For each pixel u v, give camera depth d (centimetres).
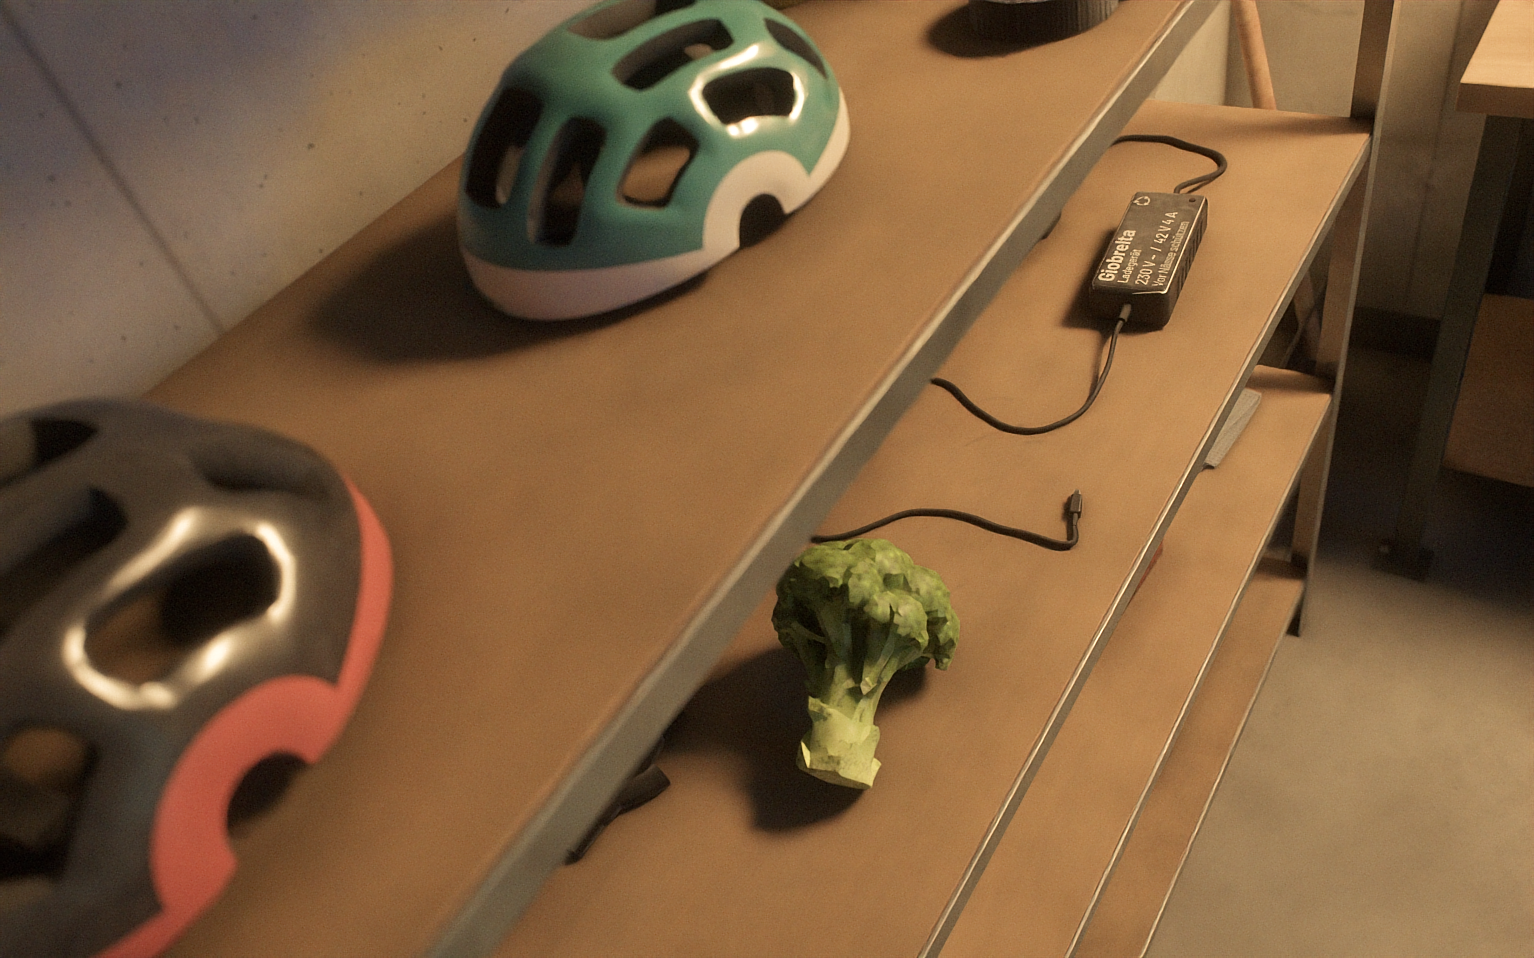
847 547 83.1
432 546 48.2
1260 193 124.1
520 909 38.4
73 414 40.8
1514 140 139.3
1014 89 65.1
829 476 47.9
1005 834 119.3
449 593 45.9
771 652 94.1
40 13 54.9
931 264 54.8
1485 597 186.0
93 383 61.3
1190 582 136.7
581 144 66.3
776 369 51.7
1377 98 128.0
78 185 58.2
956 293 53.6
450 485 50.8
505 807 38.1
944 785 82.3
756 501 45.9
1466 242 150.8
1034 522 98.0
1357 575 194.1
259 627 37.8
